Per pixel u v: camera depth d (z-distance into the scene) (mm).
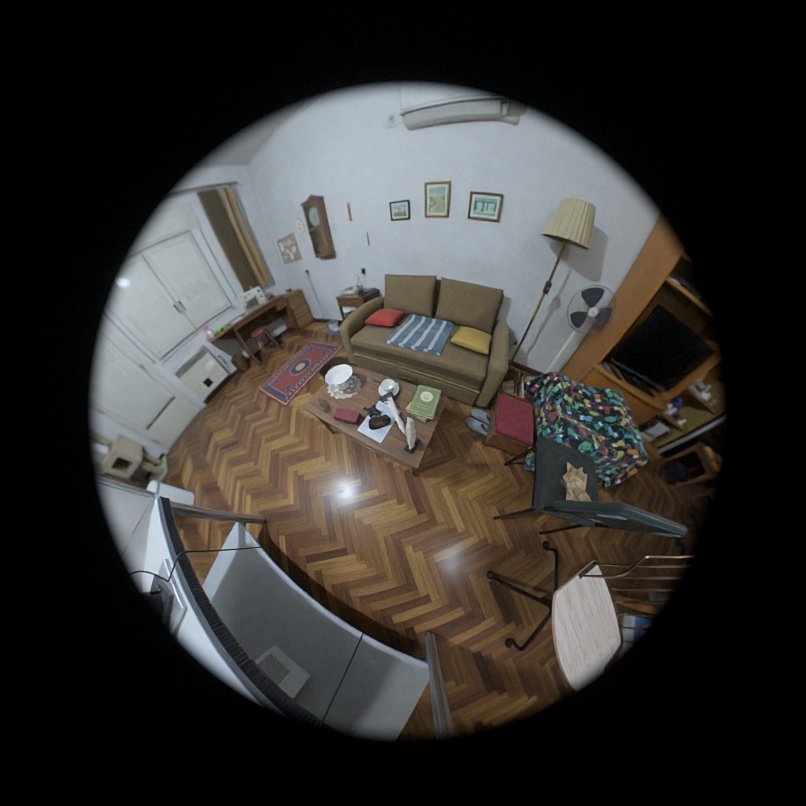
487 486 1058
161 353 883
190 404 1405
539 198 555
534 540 800
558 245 731
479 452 1214
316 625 434
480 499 1010
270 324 2278
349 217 1170
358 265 1643
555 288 985
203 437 1306
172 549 191
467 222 929
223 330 1404
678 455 649
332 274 1860
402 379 1579
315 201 991
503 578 695
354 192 944
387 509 1002
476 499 1013
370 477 1131
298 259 1772
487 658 410
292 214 1213
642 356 646
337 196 995
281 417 1459
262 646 303
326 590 681
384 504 1021
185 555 216
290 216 1238
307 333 2507
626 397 830
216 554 668
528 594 501
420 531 915
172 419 1180
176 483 931
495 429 1010
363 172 772
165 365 972
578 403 911
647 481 807
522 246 886
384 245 1354
